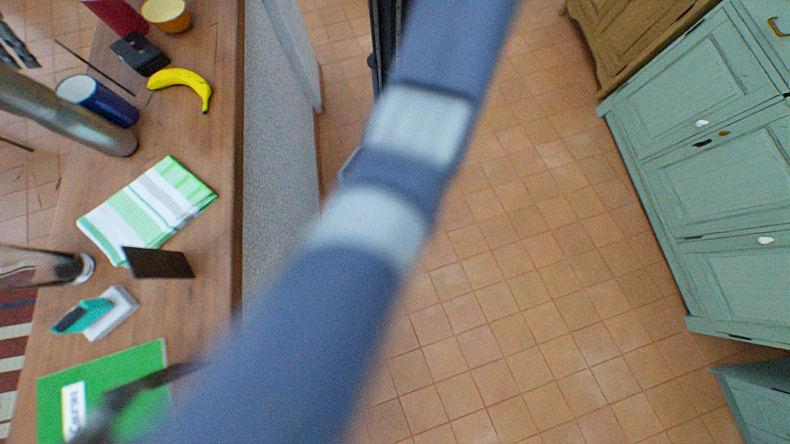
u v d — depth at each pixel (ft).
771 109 3.224
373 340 0.340
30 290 4.731
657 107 4.508
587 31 5.768
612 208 5.130
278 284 0.349
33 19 6.530
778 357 4.402
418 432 4.129
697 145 4.013
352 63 6.121
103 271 1.659
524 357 4.416
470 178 5.313
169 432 0.222
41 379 1.471
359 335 0.322
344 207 0.466
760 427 3.737
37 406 1.435
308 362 0.274
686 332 4.519
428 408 4.217
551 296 4.682
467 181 5.296
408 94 0.651
